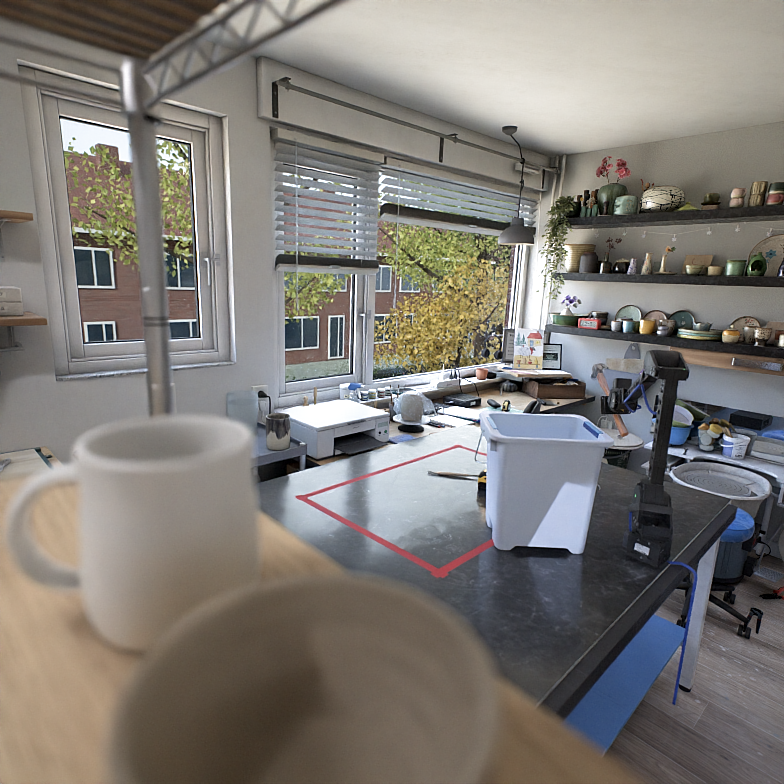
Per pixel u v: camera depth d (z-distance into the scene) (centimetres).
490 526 159.0
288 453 210.6
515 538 145.3
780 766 176.4
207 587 25.6
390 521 160.6
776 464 303.9
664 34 190.7
